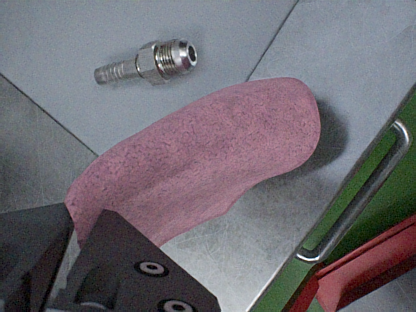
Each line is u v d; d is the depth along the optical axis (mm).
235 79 274
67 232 129
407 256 909
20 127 344
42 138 336
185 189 175
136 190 150
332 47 252
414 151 1033
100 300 84
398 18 238
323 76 254
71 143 325
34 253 97
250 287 275
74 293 85
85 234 128
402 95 238
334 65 252
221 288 283
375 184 346
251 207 273
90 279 94
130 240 118
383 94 242
